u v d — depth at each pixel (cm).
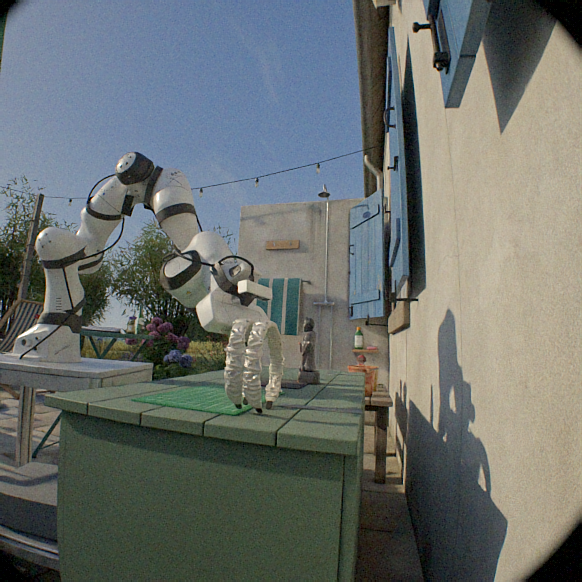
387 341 308.1
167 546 48.5
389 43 137.1
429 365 106.3
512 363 43.0
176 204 85.8
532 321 37.5
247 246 363.4
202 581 46.0
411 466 137.7
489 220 52.4
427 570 85.4
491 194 51.0
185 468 50.0
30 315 328.4
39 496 79.0
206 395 71.0
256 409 56.8
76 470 55.2
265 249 357.1
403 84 163.3
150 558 48.8
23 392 107.7
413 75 127.5
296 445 44.9
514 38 36.7
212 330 63.7
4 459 152.7
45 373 76.0
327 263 331.5
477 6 30.2
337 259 334.3
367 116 308.5
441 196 88.4
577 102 25.6
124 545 50.3
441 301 89.9
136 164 89.8
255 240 362.1
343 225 338.9
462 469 63.4
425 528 96.0
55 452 176.1
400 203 120.3
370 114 306.9
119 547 50.5
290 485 45.6
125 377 92.2
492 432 48.9
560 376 30.7
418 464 119.5
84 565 51.6
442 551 71.9
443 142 83.3
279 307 330.2
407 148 160.6
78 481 54.7
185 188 89.9
